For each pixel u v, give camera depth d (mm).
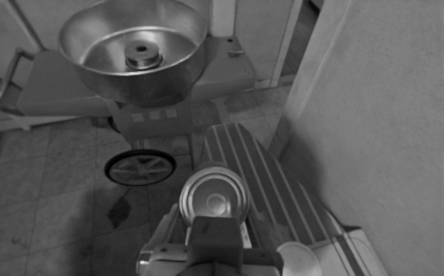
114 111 934
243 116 1821
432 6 285
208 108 1849
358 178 462
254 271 137
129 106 932
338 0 407
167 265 137
